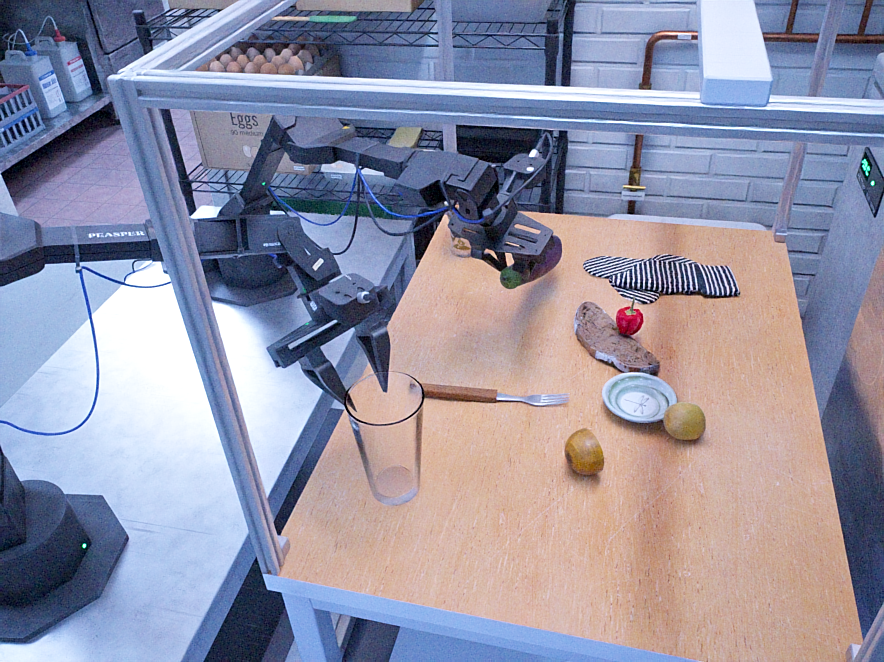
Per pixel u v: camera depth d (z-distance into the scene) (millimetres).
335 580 833
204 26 606
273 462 1048
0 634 847
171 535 956
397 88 470
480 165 934
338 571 842
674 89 2008
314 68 1985
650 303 1217
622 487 919
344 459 977
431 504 911
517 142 2114
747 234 1372
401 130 2182
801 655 741
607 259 1318
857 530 915
